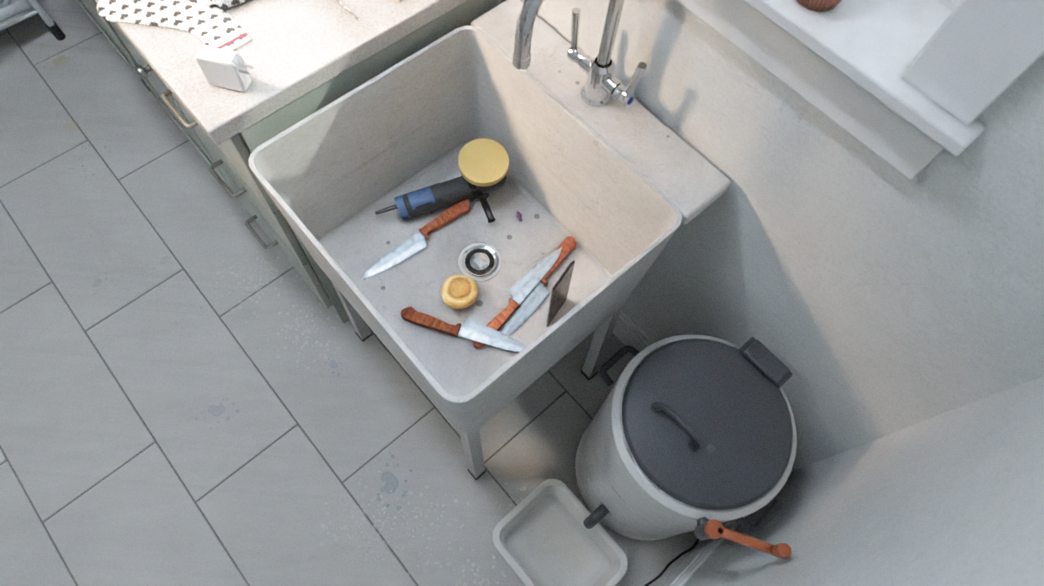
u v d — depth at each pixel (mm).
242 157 1142
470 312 1303
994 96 682
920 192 842
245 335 1837
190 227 1976
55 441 1692
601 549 1621
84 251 1927
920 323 976
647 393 1186
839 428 1308
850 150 886
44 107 2143
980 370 941
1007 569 578
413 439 1733
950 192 809
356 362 1817
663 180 1086
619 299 1225
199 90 1063
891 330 1031
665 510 1158
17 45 2251
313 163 1188
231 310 1868
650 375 1202
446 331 1264
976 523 686
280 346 1828
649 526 1355
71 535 1599
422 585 1584
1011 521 637
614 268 1326
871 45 771
